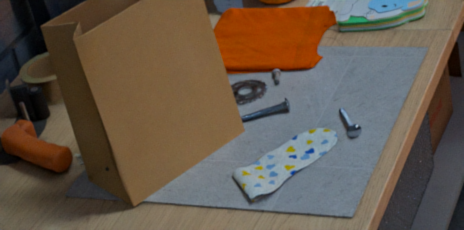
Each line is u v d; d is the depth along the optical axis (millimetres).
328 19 1963
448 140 2796
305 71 1829
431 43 1825
